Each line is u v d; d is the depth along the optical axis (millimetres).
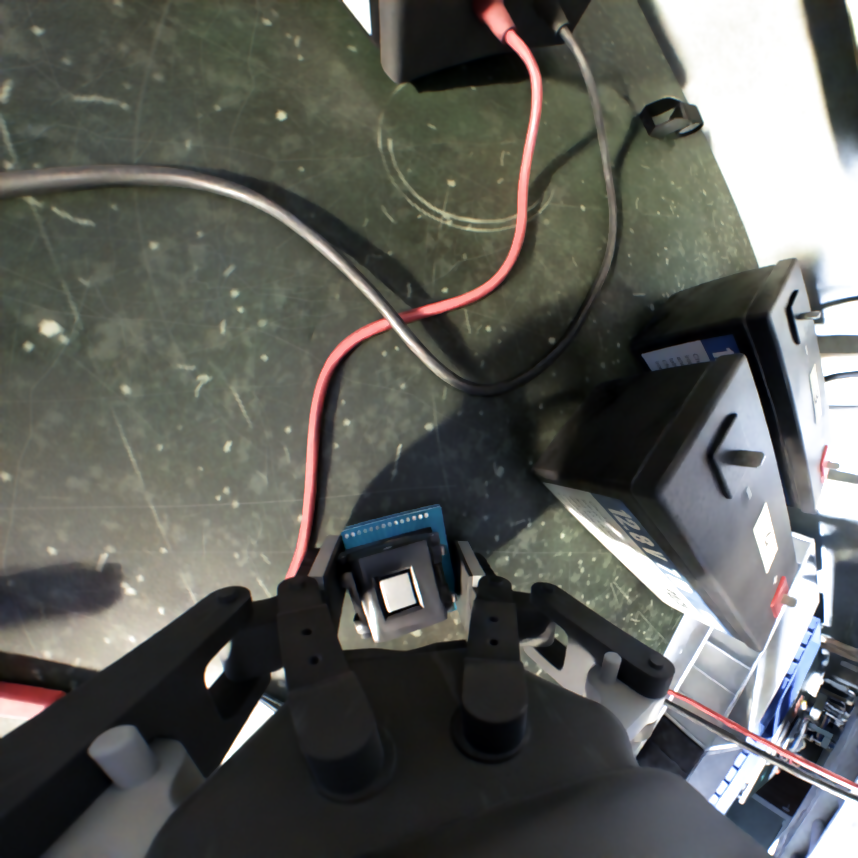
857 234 168
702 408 86
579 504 132
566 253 117
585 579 182
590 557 181
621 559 185
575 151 93
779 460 182
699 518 93
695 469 86
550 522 156
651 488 79
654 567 150
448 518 115
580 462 111
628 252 141
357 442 79
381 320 69
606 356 154
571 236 114
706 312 129
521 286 108
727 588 119
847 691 2186
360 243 53
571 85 70
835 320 260
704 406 86
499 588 90
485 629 62
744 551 123
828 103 86
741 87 100
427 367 92
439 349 93
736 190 191
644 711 74
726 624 170
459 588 103
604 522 133
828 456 199
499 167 75
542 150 82
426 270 76
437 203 66
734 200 201
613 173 113
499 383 113
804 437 155
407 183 53
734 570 120
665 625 257
